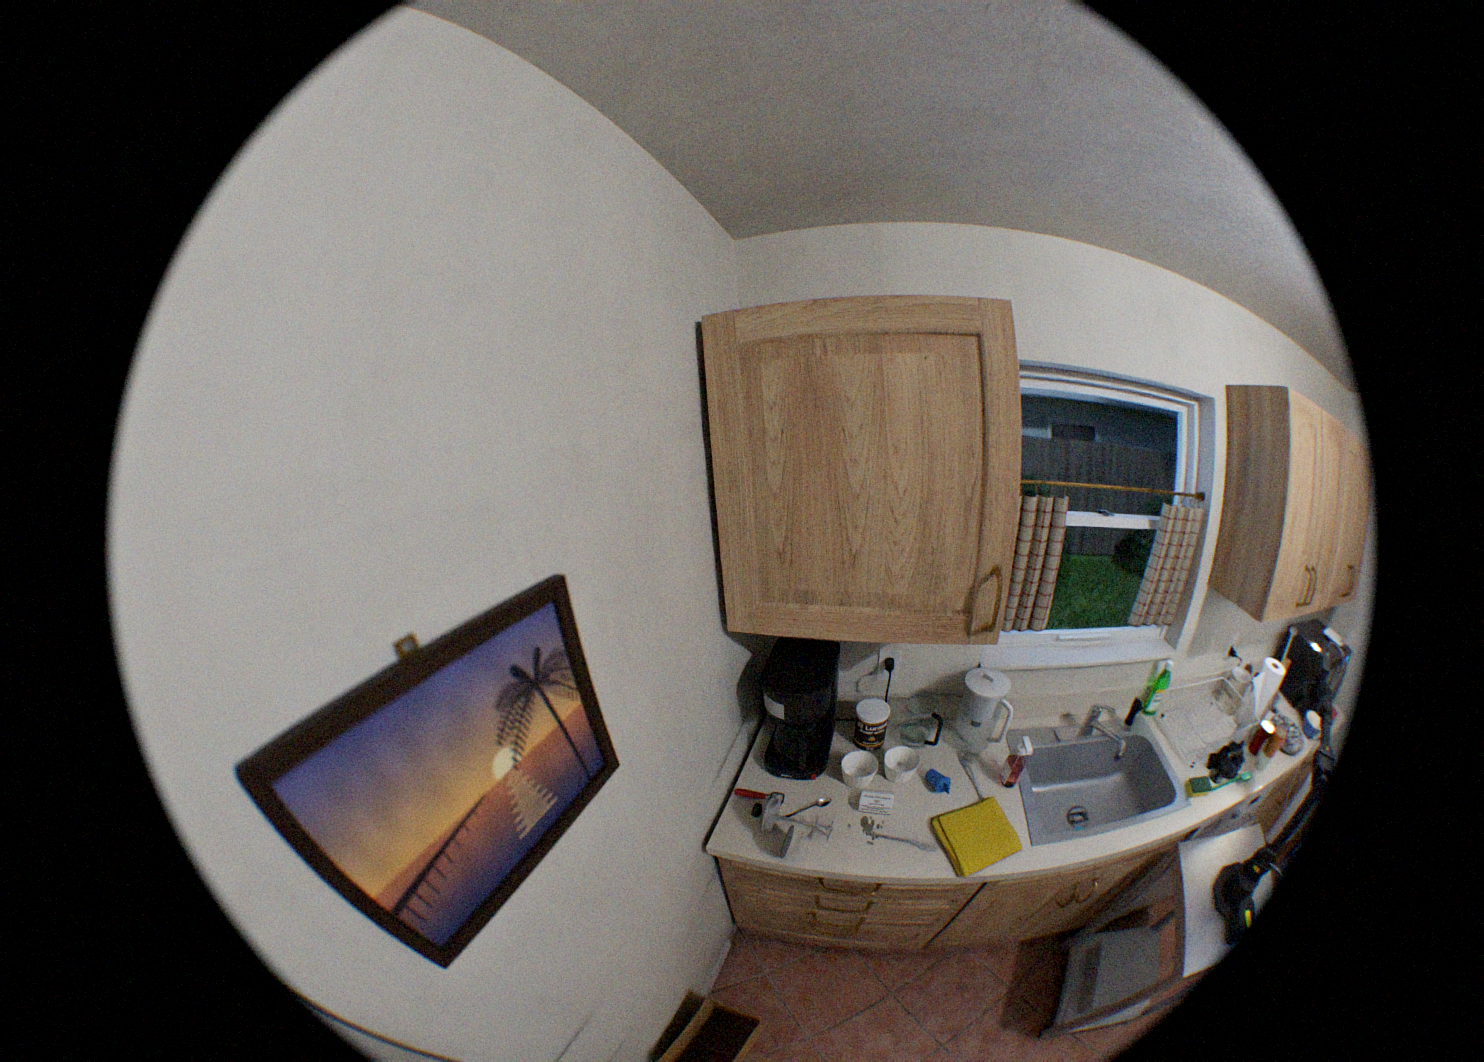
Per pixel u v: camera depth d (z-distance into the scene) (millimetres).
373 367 190
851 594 782
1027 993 415
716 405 757
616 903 454
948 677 1093
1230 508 532
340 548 182
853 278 866
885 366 635
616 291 482
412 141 122
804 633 839
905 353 615
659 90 304
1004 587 667
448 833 224
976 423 612
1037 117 224
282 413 121
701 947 763
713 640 876
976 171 459
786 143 475
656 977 512
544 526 403
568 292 393
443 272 227
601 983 350
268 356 96
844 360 656
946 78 221
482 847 256
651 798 599
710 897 845
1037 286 692
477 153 197
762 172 581
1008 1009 386
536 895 309
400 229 166
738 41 207
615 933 430
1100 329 653
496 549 338
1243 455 439
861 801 839
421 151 138
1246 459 426
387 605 222
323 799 120
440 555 275
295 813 89
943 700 1099
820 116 386
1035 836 591
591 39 160
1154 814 434
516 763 328
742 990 779
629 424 551
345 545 186
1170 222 262
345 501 185
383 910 115
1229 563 538
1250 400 354
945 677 1097
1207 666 685
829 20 153
